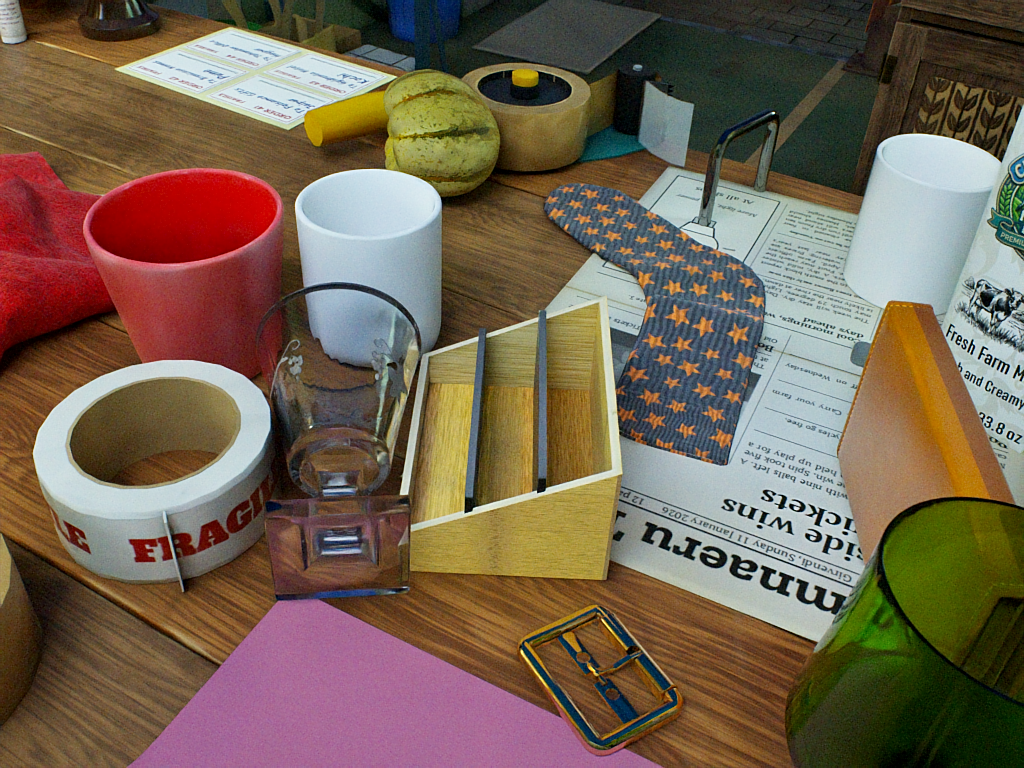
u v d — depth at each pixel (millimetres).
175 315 513
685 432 546
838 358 615
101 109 859
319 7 2459
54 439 458
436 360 557
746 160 2656
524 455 523
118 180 758
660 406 563
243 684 414
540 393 473
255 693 411
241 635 434
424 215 567
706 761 396
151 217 571
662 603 459
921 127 1713
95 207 534
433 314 568
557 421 546
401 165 705
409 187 568
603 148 831
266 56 966
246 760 386
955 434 399
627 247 700
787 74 3170
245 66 944
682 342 610
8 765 380
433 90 701
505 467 515
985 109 1643
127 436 505
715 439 542
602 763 393
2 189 624
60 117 844
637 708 414
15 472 507
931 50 1637
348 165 793
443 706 410
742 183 797
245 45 987
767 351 617
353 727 400
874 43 3171
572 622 441
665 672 423
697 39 3390
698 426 550
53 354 585
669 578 470
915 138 658
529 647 429
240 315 531
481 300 650
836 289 677
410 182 567
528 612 451
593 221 727
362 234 591
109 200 545
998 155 1672
